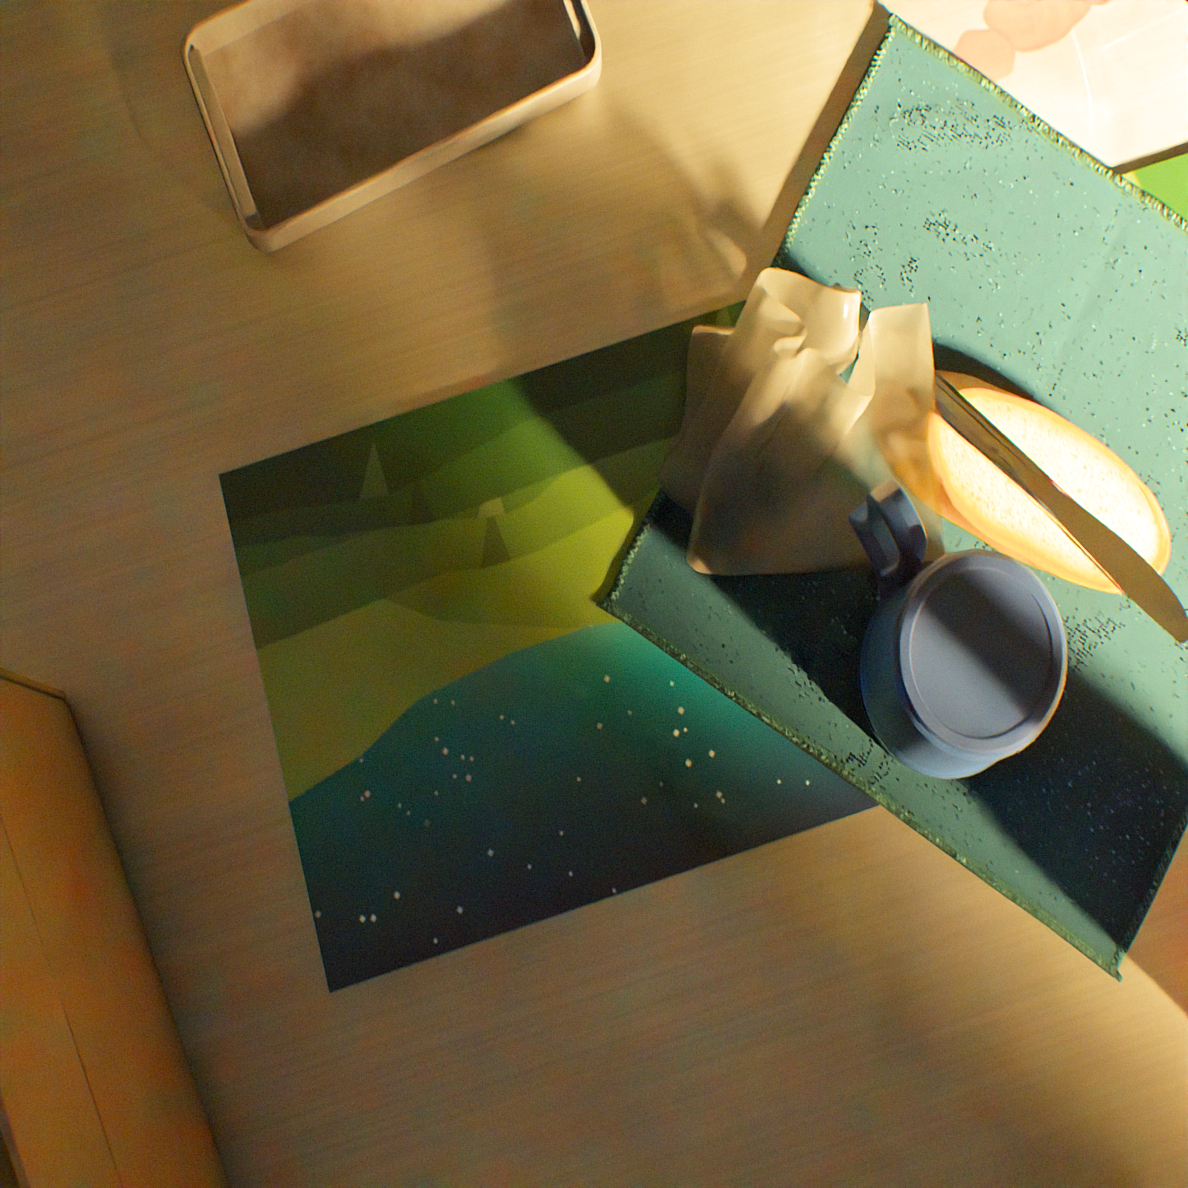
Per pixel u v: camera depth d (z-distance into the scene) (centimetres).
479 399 103.3
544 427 103.2
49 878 85.5
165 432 103.5
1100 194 104.3
